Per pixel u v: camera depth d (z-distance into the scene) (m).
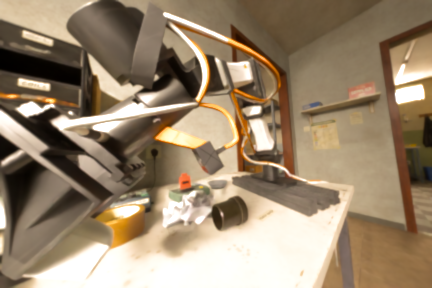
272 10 1.544
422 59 2.563
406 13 1.369
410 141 3.451
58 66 0.356
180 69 0.170
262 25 1.724
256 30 1.635
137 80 0.130
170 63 0.172
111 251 0.238
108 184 0.166
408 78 3.283
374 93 1.359
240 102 0.422
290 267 0.190
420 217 1.574
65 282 0.182
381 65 1.492
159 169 0.749
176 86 0.152
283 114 2.114
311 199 0.341
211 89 0.204
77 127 0.083
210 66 0.197
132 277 0.185
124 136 0.130
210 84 0.191
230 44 0.166
